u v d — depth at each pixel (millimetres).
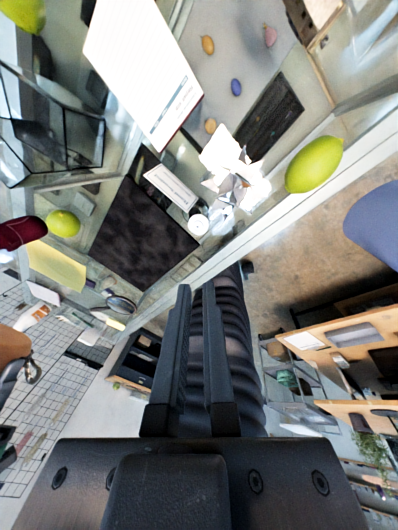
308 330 1188
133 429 2320
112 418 2235
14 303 2202
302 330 1214
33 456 1599
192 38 297
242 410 434
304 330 1203
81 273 507
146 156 439
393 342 1094
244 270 1195
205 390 75
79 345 2427
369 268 1279
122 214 327
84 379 2259
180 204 251
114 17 169
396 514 2840
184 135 564
